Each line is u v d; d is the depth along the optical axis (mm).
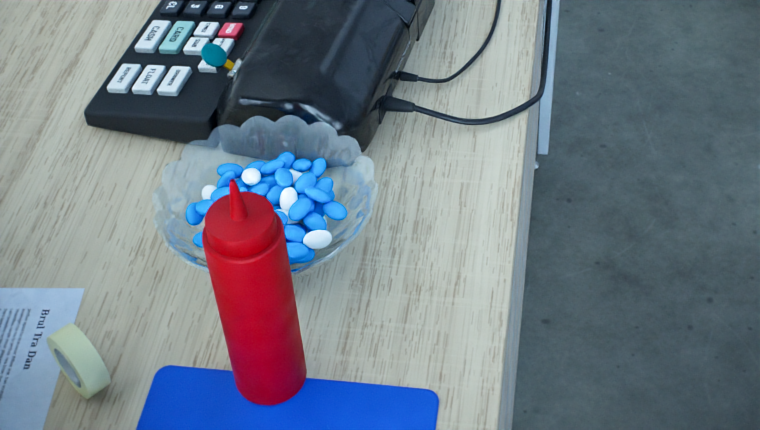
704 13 2745
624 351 2077
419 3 1171
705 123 2482
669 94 2551
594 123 2495
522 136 1094
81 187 1068
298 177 990
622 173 2387
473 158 1076
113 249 1013
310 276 984
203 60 1122
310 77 1031
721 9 2754
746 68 2602
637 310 2140
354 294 969
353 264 991
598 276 2200
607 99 2547
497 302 957
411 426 876
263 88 1032
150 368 924
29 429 888
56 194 1063
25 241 1024
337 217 961
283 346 853
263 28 1088
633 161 2410
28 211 1049
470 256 993
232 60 1124
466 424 877
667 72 2602
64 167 1087
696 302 2148
